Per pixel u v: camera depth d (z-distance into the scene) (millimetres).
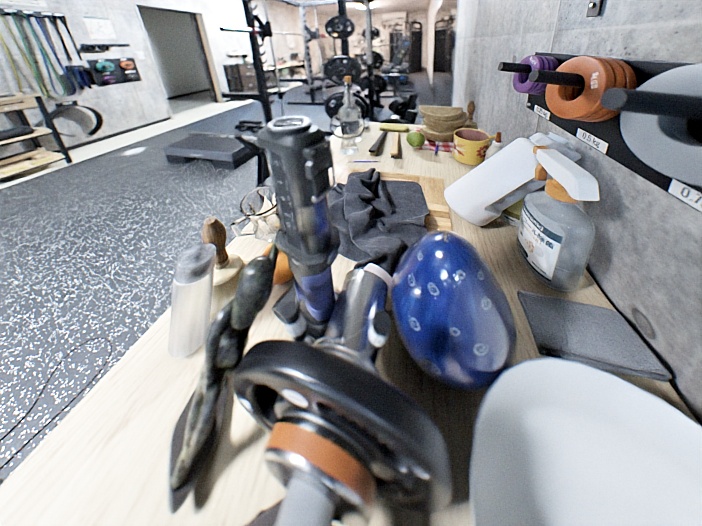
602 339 243
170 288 916
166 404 215
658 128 204
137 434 199
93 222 1292
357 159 664
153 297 884
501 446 173
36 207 1438
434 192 502
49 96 2083
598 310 268
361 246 352
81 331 784
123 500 170
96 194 1549
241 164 1859
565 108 316
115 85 2612
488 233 393
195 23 3707
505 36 685
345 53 2107
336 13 7933
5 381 669
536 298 282
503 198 405
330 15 8392
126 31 2700
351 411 134
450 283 199
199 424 155
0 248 1138
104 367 692
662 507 157
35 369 693
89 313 838
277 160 195
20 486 177
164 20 4459
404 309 219
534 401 191
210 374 166
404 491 148
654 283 245
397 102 1719
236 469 181
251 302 179
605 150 303
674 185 221
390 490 156
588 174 266
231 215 1307
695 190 205
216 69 3899
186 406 204
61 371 686
